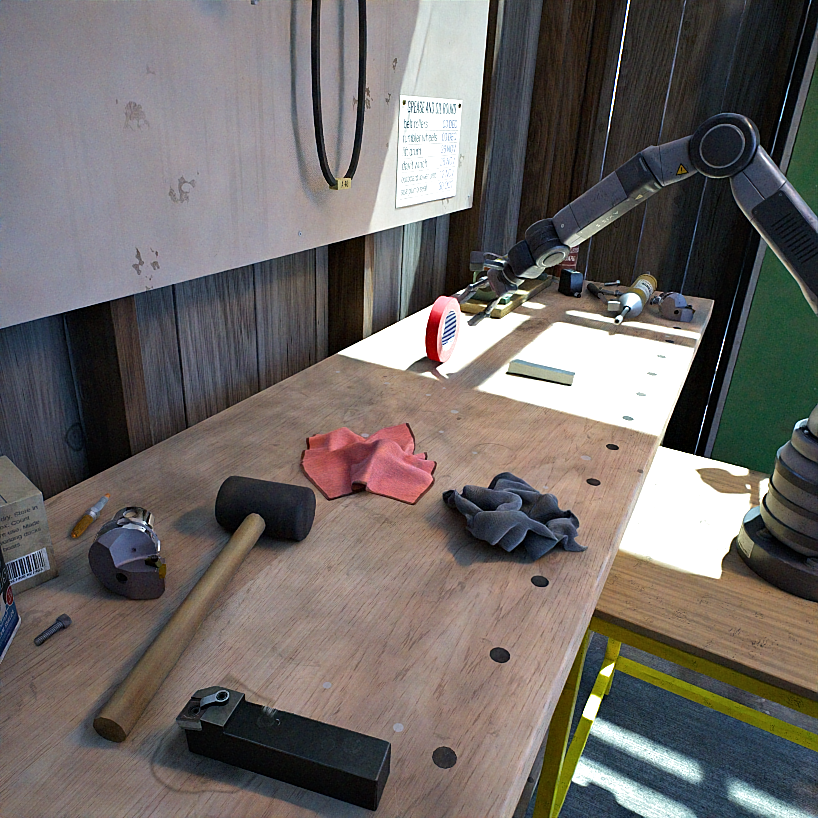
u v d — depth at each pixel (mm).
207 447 934
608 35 2418
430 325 1223
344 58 1098
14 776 475
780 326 2016
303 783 474
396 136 1303
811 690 811
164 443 939
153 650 550
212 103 870
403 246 1662
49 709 528
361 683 566
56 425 895
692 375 2709
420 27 1289
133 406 891
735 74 2295
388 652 599
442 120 1458
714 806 1417
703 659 872
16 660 571
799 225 872
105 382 880
